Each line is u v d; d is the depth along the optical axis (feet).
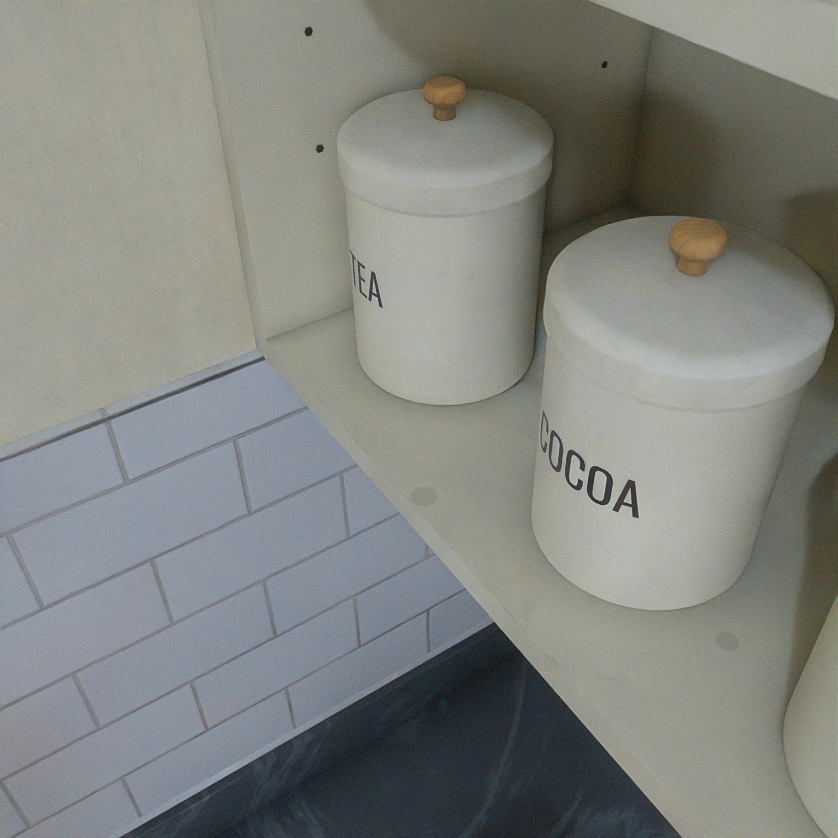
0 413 1.725
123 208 1.636
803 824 1.134
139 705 2.373
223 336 1.911
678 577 1.316
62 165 1.535
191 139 1.635
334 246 1.855
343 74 1.653
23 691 2.116
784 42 0.671
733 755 1.202
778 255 1.218
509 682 3.243
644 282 1.160
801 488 1.553
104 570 2.048
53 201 1.560
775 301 1.134
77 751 2.338
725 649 1.321
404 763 3.025
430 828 2.865
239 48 1.521
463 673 3.172
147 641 2.255
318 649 2.682
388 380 1.727
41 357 1.708
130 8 1.458
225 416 1.995
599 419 1.180
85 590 2.049
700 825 1.135
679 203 2.137
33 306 1.644
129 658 2.253
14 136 1.468
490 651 3.192
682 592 1.341
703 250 1.123
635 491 1.217
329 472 2.282
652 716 1.245
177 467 1.999
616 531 1.280
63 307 1.677
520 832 2.851
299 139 1.677
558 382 1.229
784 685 1.277
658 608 1.363
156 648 2.288
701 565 1.306
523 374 1.776
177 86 1.568
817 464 1.595
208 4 1.463
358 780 2.985
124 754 2.451
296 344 1.875
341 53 1.628
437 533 1.495
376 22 1.632
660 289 1.147
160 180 1.645
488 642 3.147
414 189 1.429
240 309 1.897
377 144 1.483
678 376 1.073
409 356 1.660
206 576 2.243
